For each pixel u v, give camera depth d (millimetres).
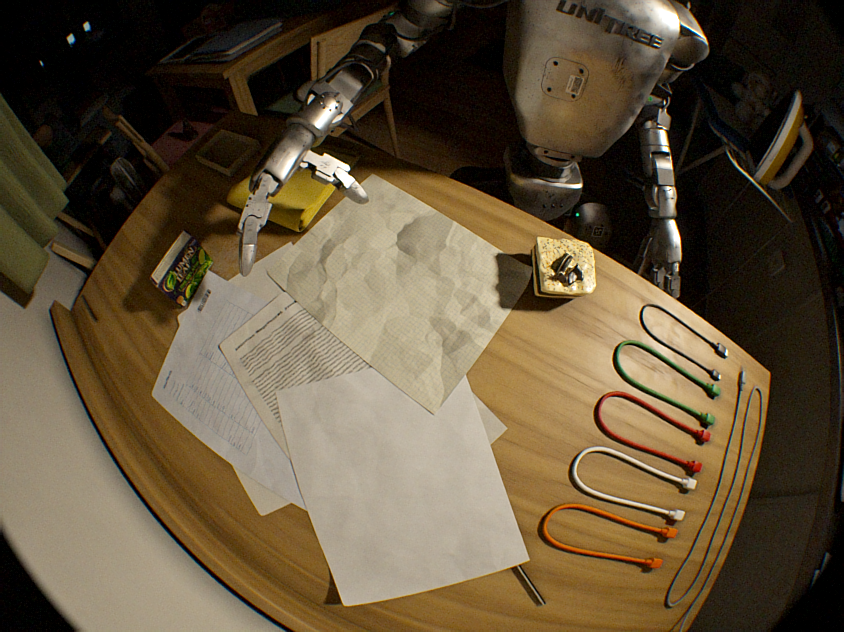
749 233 899
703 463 305
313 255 441
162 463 299
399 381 371
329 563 270
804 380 388
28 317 241
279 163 306
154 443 310
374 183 498
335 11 981
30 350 205
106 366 349
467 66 2051
